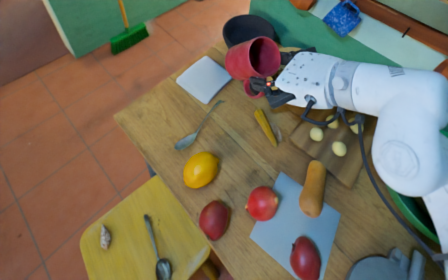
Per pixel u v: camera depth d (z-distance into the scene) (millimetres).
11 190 1381
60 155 1496
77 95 1741
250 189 773
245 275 655
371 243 716
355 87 419
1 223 1297
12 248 1242
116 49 1972
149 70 1908
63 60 1919
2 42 1994
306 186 749
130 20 2112
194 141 853
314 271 628
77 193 1382
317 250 696
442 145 374
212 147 844
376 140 378
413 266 623
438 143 346
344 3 831
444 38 726
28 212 1325
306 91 466
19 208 1335
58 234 1276
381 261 662
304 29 1059
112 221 944
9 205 1342
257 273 659
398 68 406
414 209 774
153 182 1028
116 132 1595
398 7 783
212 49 1120
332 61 493
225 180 784
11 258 1222
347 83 425
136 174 1452
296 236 710
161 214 964
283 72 525
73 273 1196
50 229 1286
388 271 652
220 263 1238
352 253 699
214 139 862
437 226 403
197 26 2248
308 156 848
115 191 1395
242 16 1109
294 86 481
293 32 1107
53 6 1642
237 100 963
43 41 2023
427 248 386
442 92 362
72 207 1343
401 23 781
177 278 861
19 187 1391
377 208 770
